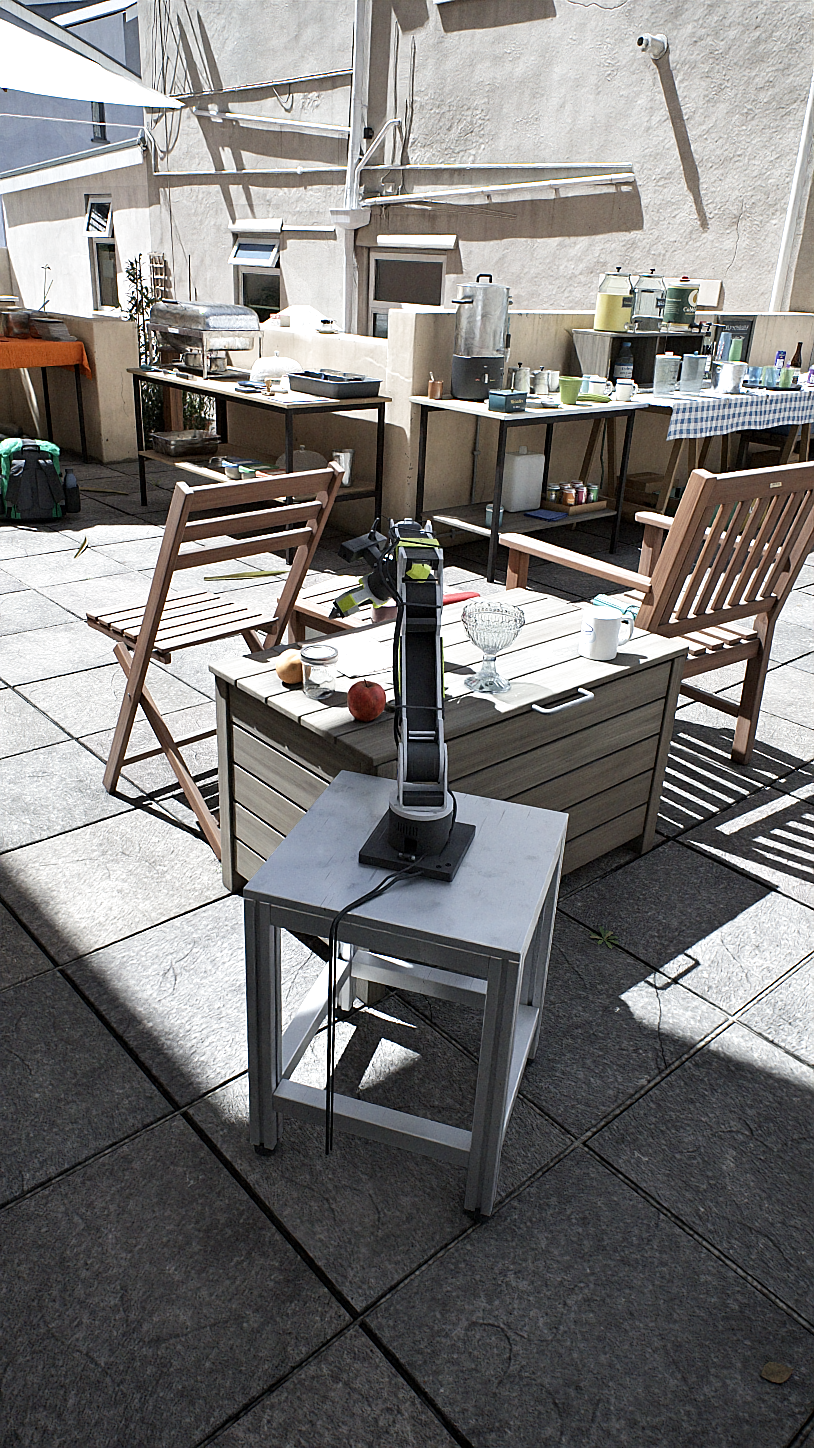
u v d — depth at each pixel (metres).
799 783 2.832
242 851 2.147
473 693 1.941
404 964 1.810
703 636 2.709
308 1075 1.740
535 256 8.242
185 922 2.120
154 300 7.258
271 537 2.280
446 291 9.073
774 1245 1.476
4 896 2.175
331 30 9.331
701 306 7.257
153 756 2.804
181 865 2.315
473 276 8.791
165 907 2.165
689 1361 1.313
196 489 2.006
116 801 2.569
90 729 2.947
